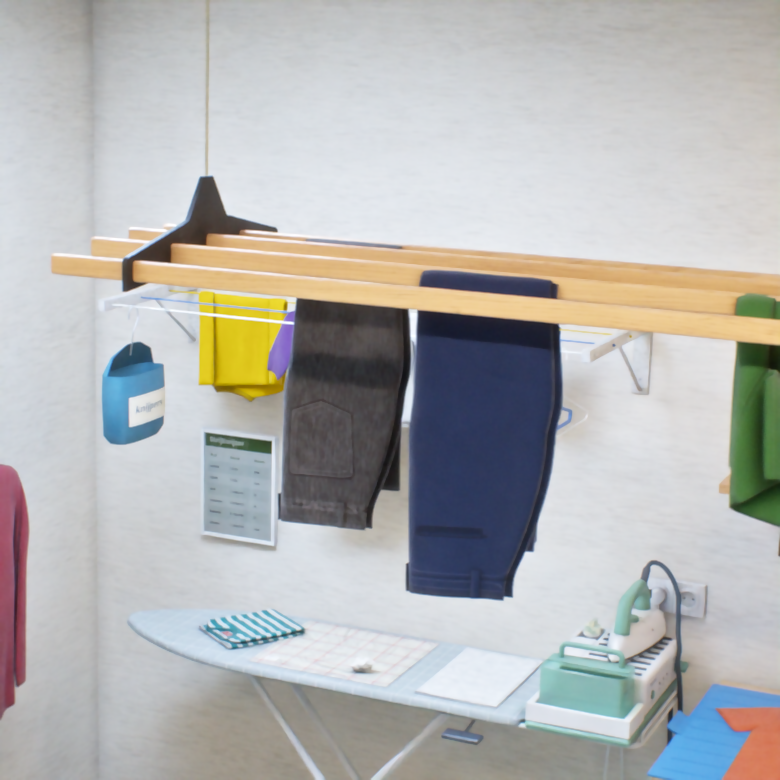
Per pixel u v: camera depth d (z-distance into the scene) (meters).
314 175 4.309
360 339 2.319
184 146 4.445
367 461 2.334
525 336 2.029
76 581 4.698
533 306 1.943
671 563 4.104
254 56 4.320
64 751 4.732
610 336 3.803
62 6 4.363
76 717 4.769
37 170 4.339
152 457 4.649
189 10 4.372
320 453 2.365
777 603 4.015
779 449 1.896
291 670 4.069
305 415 2.365
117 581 4.766
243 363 4.293
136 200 4.531
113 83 4.499
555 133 4.038
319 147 4.291
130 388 4.060
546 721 3.776
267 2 4.280
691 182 3.928
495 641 4.327
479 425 2.068
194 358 4.542
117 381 4.040
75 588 4.697
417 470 2.110
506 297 1.956
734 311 1.943
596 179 4.017
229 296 4.288
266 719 4.645
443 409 2.083
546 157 4.057
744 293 1.942
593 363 4.097
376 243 2.307
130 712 4.824
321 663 4.115
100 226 4.590
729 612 4.066
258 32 4.304
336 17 4.212
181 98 4.425
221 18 4.339
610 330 4.066
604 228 4.029
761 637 4.045
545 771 4.333
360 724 4.528
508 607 4.297
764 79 3.822
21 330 4.348
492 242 4.148
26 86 4.261
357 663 4.045
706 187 3.916
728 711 3.868
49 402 4.493
